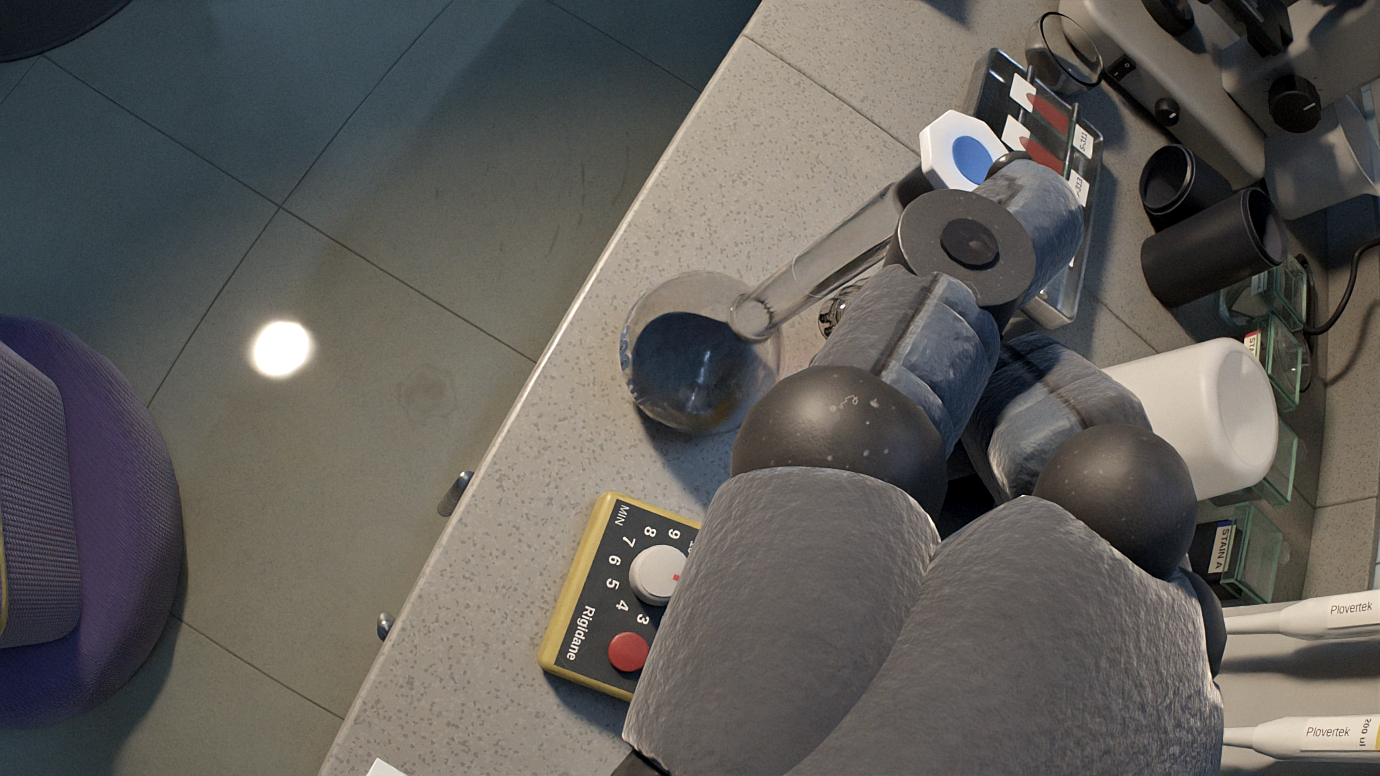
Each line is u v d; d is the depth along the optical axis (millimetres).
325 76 1254
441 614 343
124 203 1090
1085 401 84
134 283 1076
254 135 1191
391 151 1267
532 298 1297
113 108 1107
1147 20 575
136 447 901
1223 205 485
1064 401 87
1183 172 572
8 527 622
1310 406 618
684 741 66
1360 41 469
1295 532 571
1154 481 72
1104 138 575
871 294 94
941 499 85
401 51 1311
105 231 1071
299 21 1256
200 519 1047
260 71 1214
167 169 1127
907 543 74
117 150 1099
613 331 400
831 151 471
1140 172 583
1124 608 67
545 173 1352
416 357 1213
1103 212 552
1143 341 537
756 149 453
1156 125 611
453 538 353
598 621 346
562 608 348
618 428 390
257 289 1147
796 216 452
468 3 1375
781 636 68
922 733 61
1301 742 277
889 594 70
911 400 85
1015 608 66
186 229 1122
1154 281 545
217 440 1080
